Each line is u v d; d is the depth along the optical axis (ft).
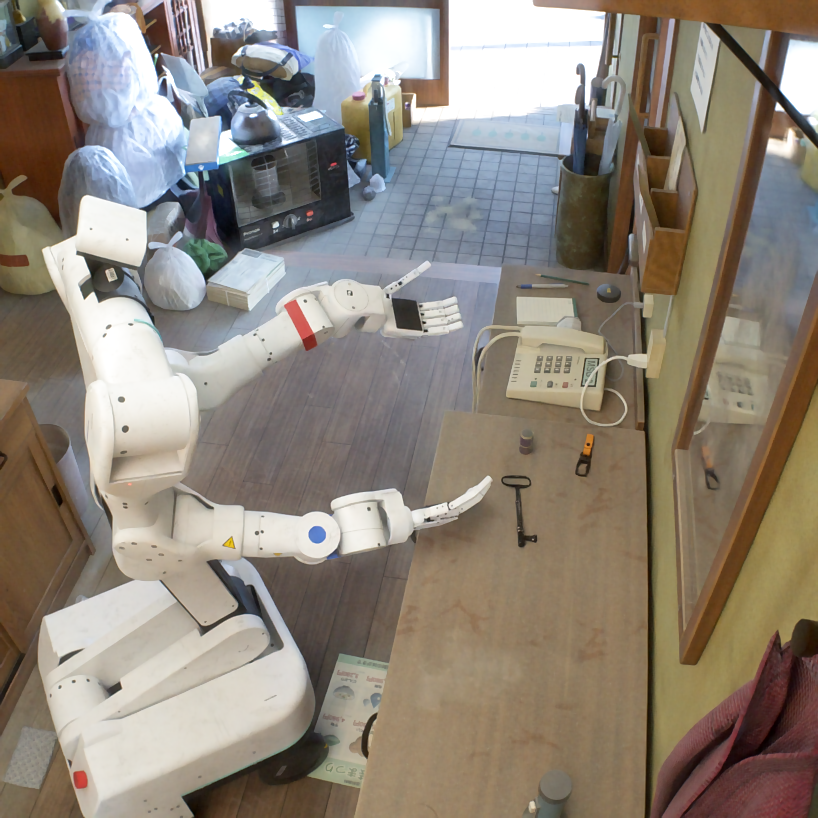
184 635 6.210
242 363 5.025
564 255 11.607
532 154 14.361
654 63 9.495
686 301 4.761
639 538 4.984
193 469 9.040
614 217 10.684
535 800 3.466
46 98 10.844
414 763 3.984
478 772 3.940
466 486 5.327
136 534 4.077
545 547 4.958
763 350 2.810
